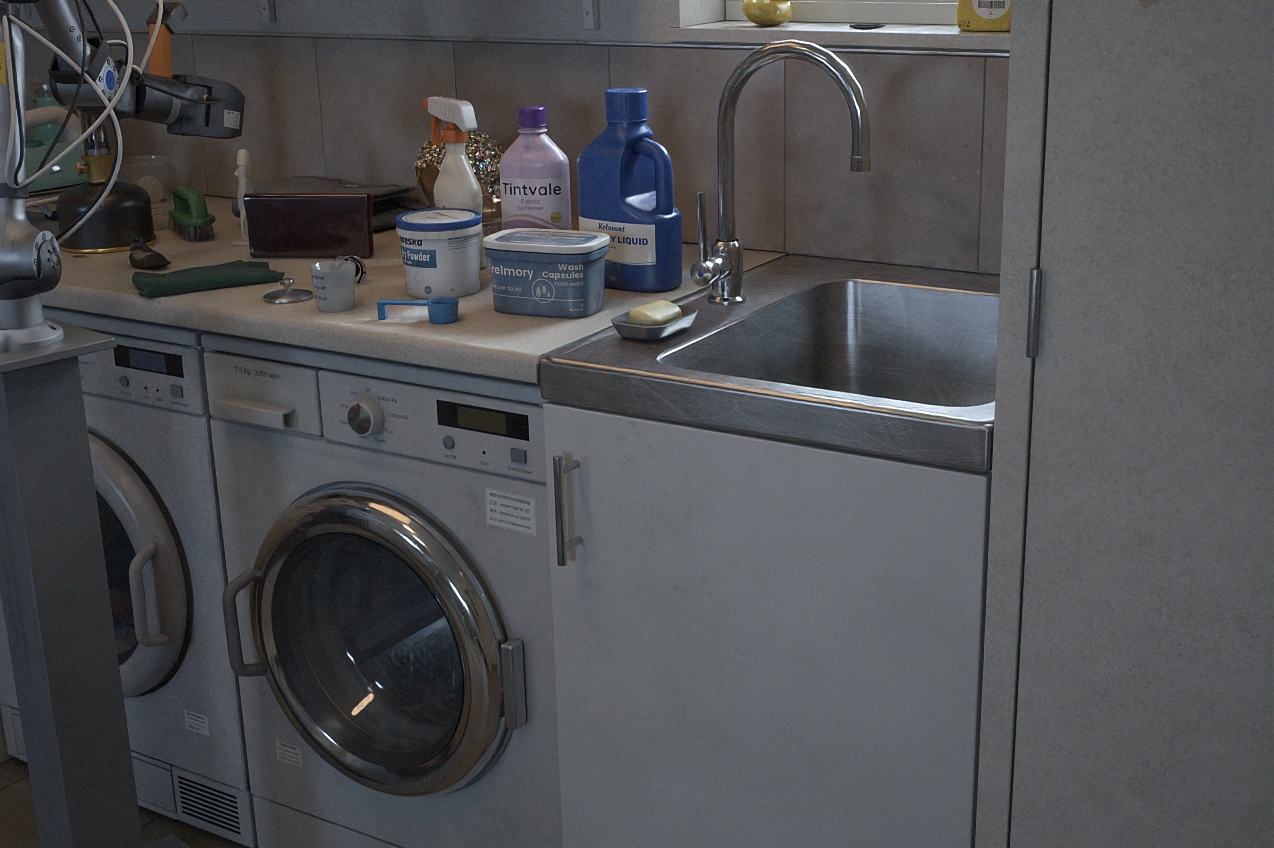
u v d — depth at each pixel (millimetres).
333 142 2883
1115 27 1490
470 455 2091
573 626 2036
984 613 1736
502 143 2687
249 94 2960
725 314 2124
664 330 1996
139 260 2474
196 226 2655
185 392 2353
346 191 2748
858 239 2390
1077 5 1502
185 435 2384
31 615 2066
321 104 2874
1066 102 1532
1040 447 1641
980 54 2214
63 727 2111
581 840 2130
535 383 2026
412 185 2813
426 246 2213
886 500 1749
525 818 2222
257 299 2268
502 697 2148
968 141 2260
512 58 2631
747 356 2129
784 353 2215
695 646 1942
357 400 2153
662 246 2220
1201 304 1516
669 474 1894
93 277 2434
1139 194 1519
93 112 2200
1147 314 1546
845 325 2313
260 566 2302
